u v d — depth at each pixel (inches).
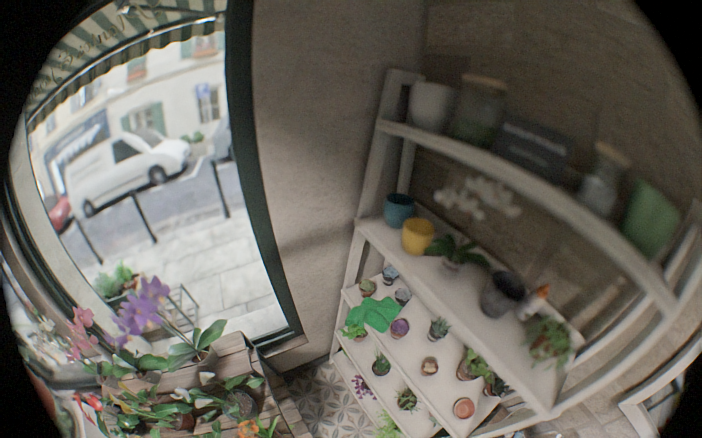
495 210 19.82
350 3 12.21
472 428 16.62
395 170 28.73
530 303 14.33
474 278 19.94
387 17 14.62
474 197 21.75
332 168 23.45
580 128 9.29
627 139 5.66
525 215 16.86
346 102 19.46
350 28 14.22
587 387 6.13
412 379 23.15
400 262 20.82
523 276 18.40
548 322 11.74
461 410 18.84
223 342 25.92
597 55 4.44
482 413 18.07
